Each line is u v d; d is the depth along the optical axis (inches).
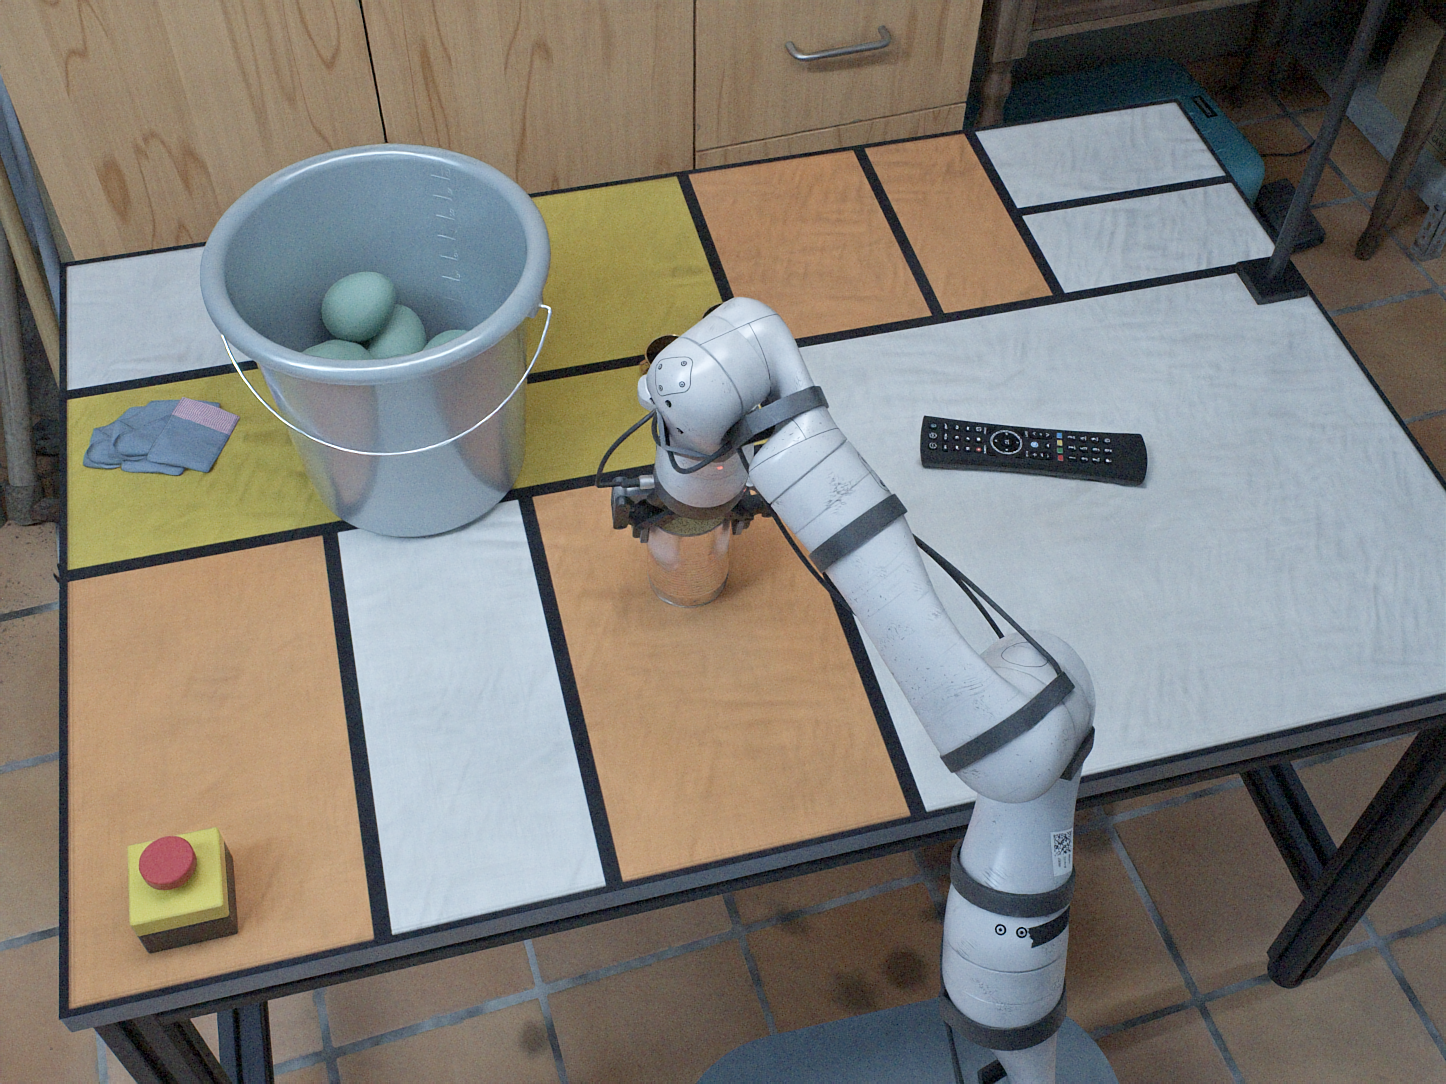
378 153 55.44
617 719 53.69
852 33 81.44
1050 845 44.93
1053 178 72.10
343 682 54.30
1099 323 66.31
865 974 78.57
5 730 85.77
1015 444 60.74
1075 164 72.77
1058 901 44.80
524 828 51.06
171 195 75.94
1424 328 108.41
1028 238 69.50
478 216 56.24
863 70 83.51
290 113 74.60
